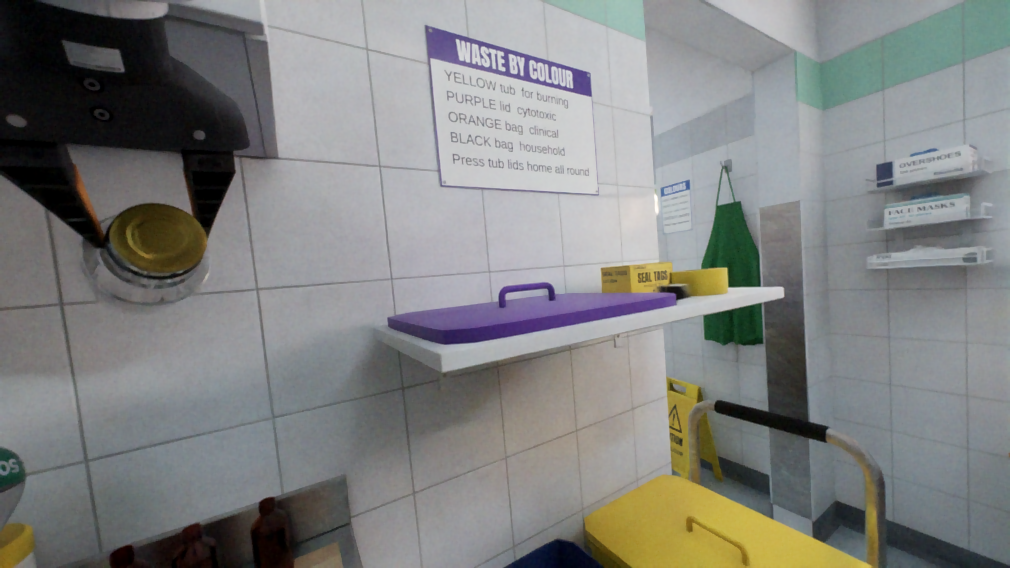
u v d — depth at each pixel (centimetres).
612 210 93.5
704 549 64.5
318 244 59.0
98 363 46.3
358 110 61.9
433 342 41.1
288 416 57.0
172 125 20.6
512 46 77.7
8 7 15.0
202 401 51.6
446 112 69.8
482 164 73.9
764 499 190.6
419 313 59.8
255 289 54.7
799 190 150.8
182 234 24.1
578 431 88.0
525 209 79.7
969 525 136.6
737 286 192.1
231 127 22.4
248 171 54.1
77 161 45.2
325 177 59.4
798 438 160.3
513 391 78.4
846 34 151.9
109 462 46.8
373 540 63.7
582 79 87.6
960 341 133.8
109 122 19.1
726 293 68.2
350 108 61.3
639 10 98.3
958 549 139.6
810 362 155.5
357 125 61.9
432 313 57.7
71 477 45.1
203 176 25.3
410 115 66.5
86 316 45.7
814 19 157.4
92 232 23.6
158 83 19.2
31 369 43.4
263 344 55.2
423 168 67.8
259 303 54.9
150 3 17.0
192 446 51.0
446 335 38.8
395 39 65.1
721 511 73.8
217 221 52.3
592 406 90.3
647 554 64.5
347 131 61.1
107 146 46.5
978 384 131.3
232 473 53.4
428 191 68.4
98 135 19.2
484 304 67.6
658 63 225.4
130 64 17.6
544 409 82.7
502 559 77.2
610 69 92.8
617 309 49.3
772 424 72.2
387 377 64.7
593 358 90.4
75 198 21.9
